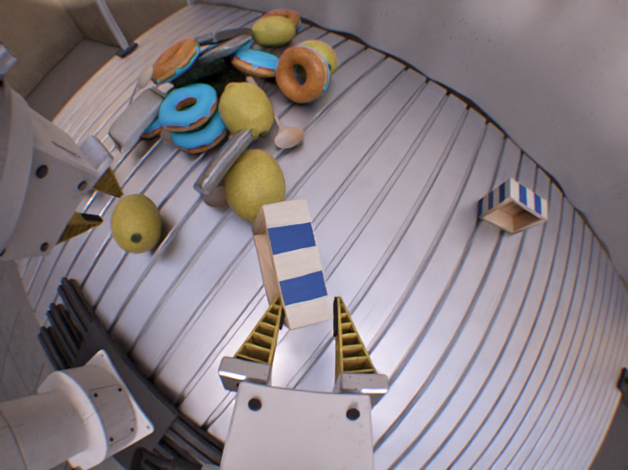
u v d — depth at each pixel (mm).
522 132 353
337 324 160
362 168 352
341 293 307
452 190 348
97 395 172
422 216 335
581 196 321
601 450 611
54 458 82
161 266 309
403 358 297
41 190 62
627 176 197
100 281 299
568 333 285
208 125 327
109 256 310
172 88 401
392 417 264
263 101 311
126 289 299
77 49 1717
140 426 211
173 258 313
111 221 248
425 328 305
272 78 399
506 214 331
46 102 1438
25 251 67
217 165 243
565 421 232
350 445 79
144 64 429
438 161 361
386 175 350
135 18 1020
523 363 276
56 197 75
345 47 432
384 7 331
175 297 300
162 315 292
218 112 334
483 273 315
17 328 869
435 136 374
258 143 360
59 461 87
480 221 340
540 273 315
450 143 386
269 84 395
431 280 312
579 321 289
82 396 157
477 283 311
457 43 311
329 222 330
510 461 227
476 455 236
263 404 92
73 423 127
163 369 273
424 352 287
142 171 347
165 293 301
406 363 285
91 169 94
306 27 455
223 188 335
